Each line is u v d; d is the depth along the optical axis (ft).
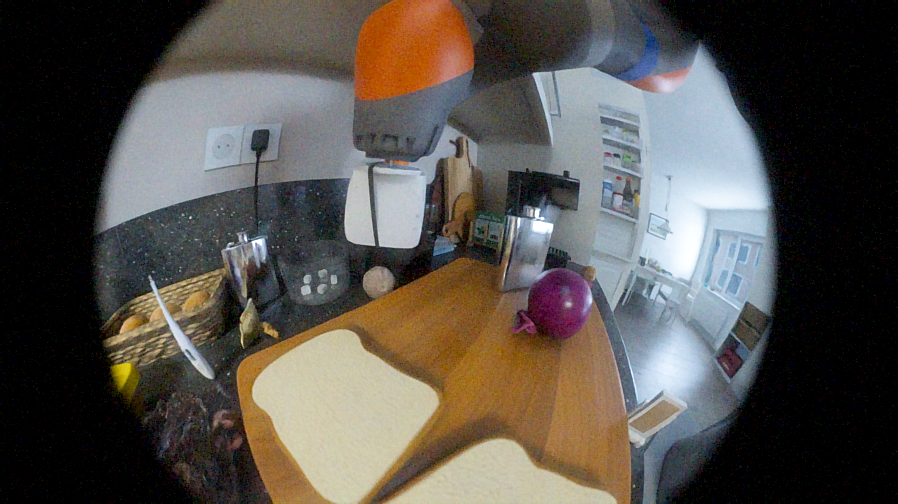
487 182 2.396
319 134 0.798
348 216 0.607
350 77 0.701
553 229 1.916
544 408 0.228
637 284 6.004
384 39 0.168
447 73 0.285
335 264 1.165
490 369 0.370
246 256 0.460
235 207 0.485
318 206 0.976
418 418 0.211
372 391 0.254
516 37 0.174
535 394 0.272
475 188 2.208
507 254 0.704
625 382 0.243
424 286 0.786
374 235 0.664
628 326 3.659
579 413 0.179
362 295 0.861
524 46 0.195
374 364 0.323
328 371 0.269
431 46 0.196
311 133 0.749
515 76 0.376
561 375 0.306
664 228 3.114
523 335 0.490
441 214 1.907
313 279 0.934
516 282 0.774
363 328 0.484
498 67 0.356
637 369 1.784
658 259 4.722
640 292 6.061
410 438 0.169
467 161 1.977
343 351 0.337
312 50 0.302
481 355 0.420
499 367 0.374
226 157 0.329
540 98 0.742
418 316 0.579
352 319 0.514
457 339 0.483
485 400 0.281
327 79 0.589
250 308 0.354
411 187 0.580
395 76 0.261
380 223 0.638
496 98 1.080
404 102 0.327
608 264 2.522
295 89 0.471
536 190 1.549
